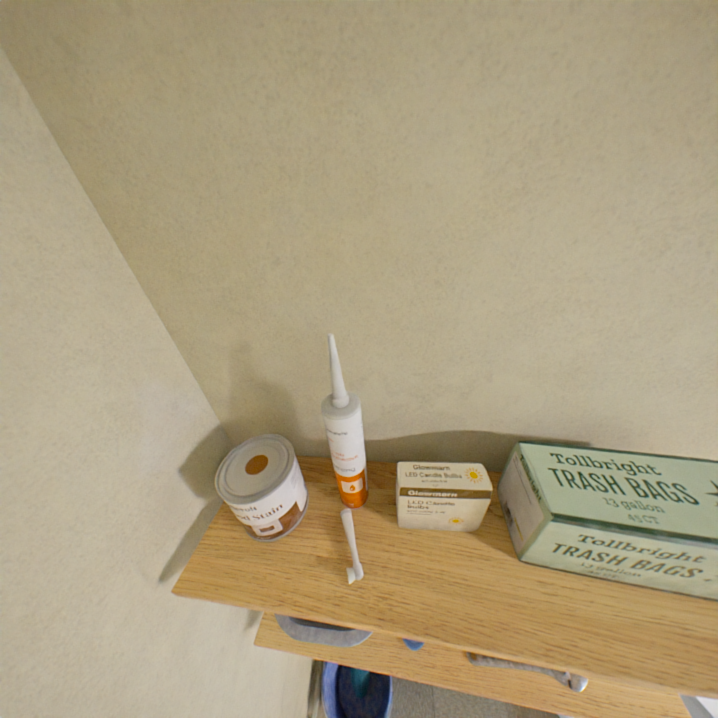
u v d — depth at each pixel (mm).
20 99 225
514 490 339
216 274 299
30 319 230
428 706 1075
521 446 330
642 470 292
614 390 314
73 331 259
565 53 175
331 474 450
